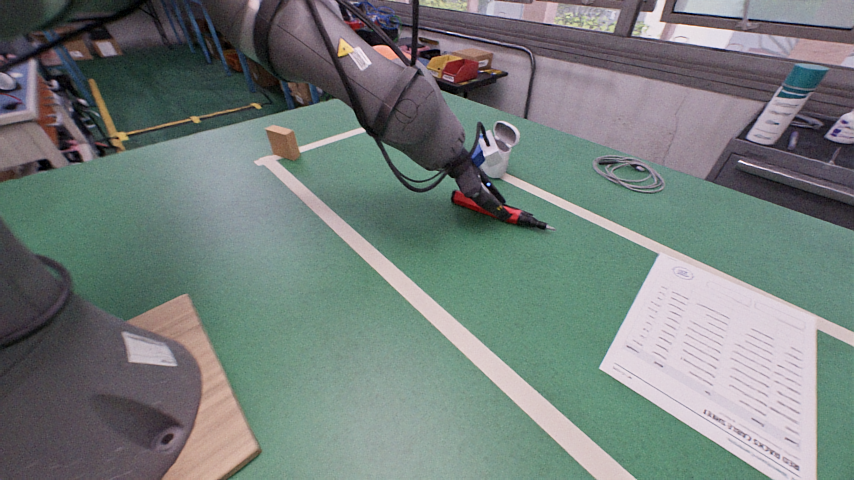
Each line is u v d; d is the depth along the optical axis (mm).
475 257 581
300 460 347
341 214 674
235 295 513
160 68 4414
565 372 423
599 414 384
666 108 1431
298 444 358
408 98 441
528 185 763
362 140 940
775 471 342
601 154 886
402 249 595
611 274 553
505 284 534
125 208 683
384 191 740
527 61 1806
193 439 349
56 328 258
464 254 587
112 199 708
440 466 344
